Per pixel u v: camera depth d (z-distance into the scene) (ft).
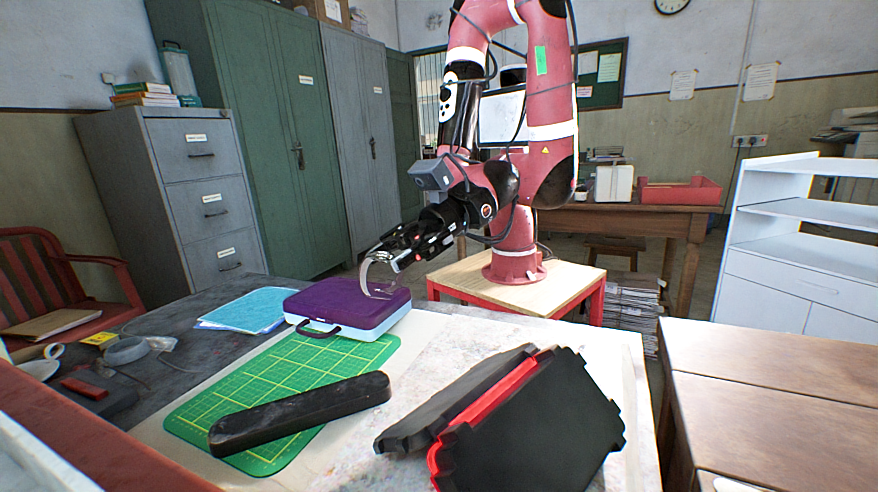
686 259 4.994
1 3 5.190
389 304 2.108
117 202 6.119
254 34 7.043
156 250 6.032
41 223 5.735
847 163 3.970
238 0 6.695
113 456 0.446
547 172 2.618
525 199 2.857
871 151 7.932
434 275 3.830
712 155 11.287
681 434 1.217
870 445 1.072
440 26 13.749
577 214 5.477
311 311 2.128
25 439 0.316
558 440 1.072
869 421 1.153
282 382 1.737
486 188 1.989
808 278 3.864
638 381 1.589
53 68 5.718
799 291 3.958
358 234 10.559
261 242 7.110
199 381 1.808
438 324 2.186
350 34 9.563
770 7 9.749
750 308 4.470
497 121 3.328
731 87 10.598
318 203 8.981
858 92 9.515
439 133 2.580
